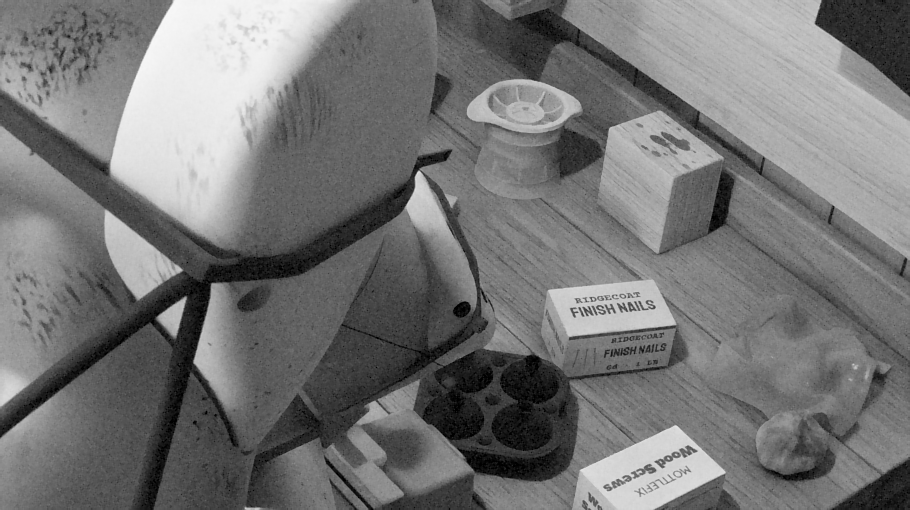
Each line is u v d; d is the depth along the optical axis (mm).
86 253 336
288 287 342
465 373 1240
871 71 1274
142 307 314
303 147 321
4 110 324
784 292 1424
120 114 318
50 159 322
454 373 1240
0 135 329
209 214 316
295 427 733
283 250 331
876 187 1313
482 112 1467
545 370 1246
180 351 322
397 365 713
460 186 1511
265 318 340
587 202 1507
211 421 369
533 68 1660
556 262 1431
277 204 321
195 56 315
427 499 1106
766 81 1378
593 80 1586
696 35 1431
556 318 1302
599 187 1528
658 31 1471
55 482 359
